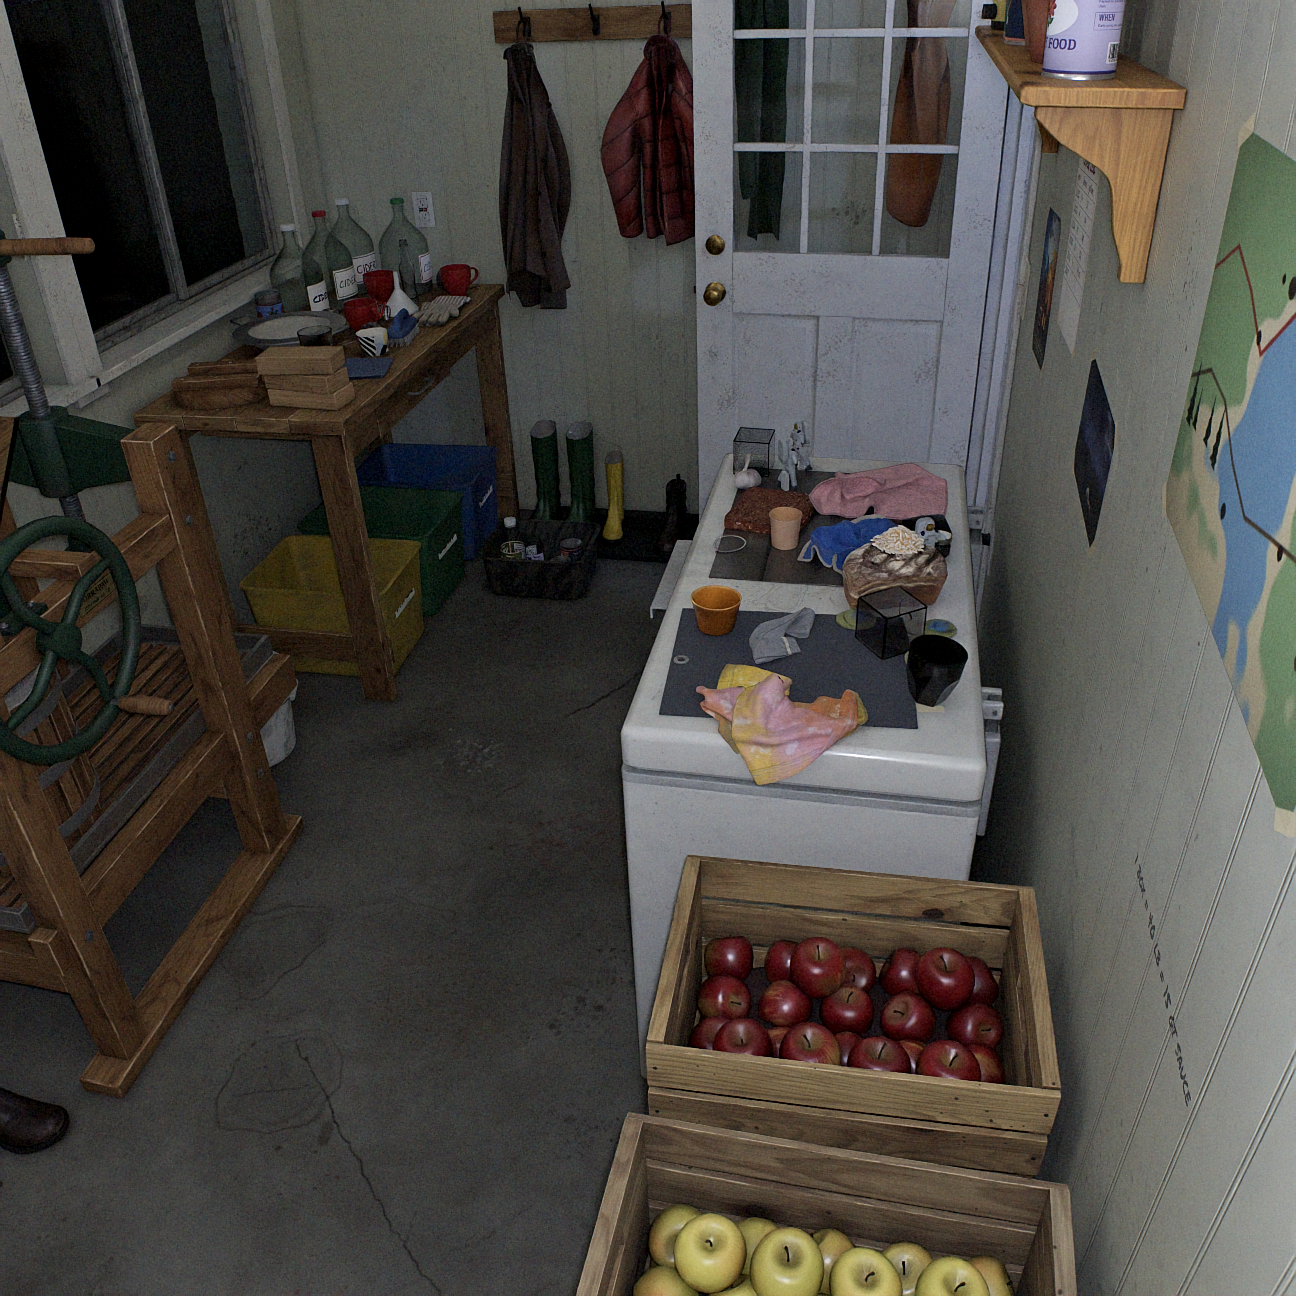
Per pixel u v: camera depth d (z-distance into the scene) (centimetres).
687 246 358.0
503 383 388.4
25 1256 182.3
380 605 305.2
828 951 139.9
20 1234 185.7
